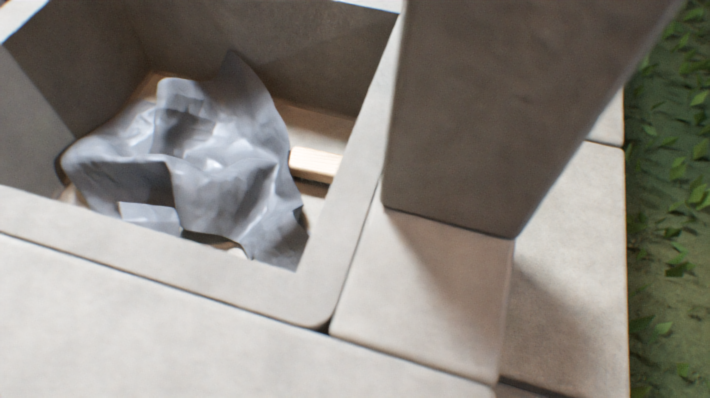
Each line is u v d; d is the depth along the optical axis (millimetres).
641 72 1713
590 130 238
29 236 341
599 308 735
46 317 309
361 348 304
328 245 341
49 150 543
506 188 293
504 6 196
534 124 244
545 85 222
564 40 201
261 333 305
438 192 319
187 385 287
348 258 335
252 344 301
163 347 299
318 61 580
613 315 729
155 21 608
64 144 562
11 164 499
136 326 306
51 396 282
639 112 1604
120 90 632
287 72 611
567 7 189
